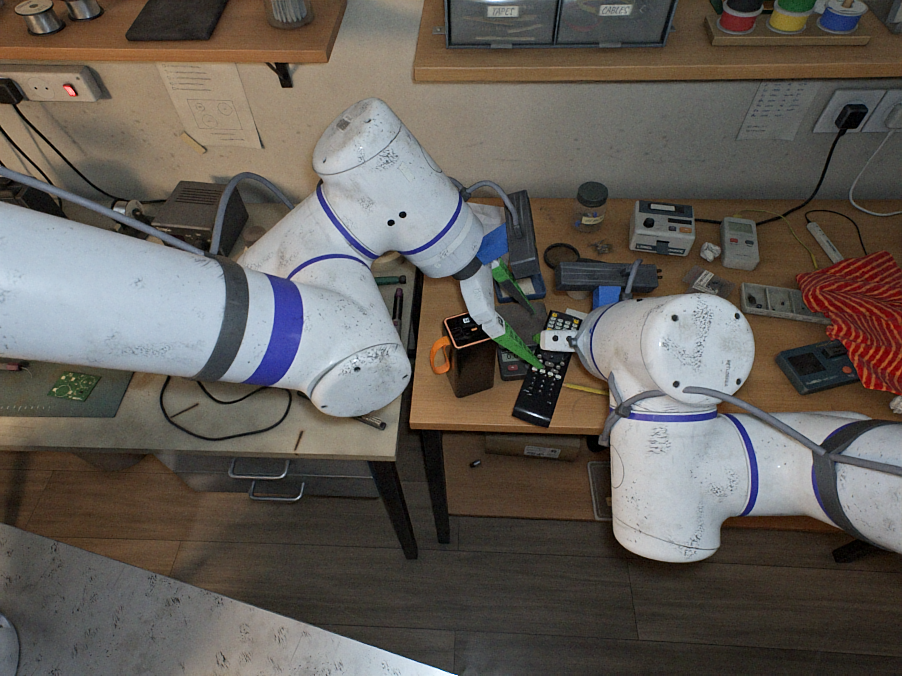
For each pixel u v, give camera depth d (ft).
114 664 2.377
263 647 2.395
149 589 2.547
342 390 1.641
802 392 2.905
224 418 3.010
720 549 4.854
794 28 2.466
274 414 3.016
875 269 3.353
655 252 3.534
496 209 3.851
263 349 1.436
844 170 3.706
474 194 4.000
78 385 3.143
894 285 3.271
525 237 2.051
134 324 1.219
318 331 1.538
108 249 1.204
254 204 4.047
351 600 4.685
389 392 1.752
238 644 2.405
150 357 1.285
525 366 2.996
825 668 4.329
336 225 1.862
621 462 1.758
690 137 3.550
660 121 3.468
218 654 2.385
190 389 3.125
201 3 2.827
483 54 2.535
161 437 2.953
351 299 1.709
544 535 4.957
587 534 4.953
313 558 4.894
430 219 1.911
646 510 1.690
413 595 4.694
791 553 4.823
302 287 1.581
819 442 1.559
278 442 2.917
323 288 1.714
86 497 5.285
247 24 2.759
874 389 2.940
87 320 1.160
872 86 3.241
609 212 3.802
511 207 1.960
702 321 1.541
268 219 3.948
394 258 3.576
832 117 3.371
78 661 2.389
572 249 3.575
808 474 1.557
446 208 1.935
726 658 4.377
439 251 2.005
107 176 4.033
